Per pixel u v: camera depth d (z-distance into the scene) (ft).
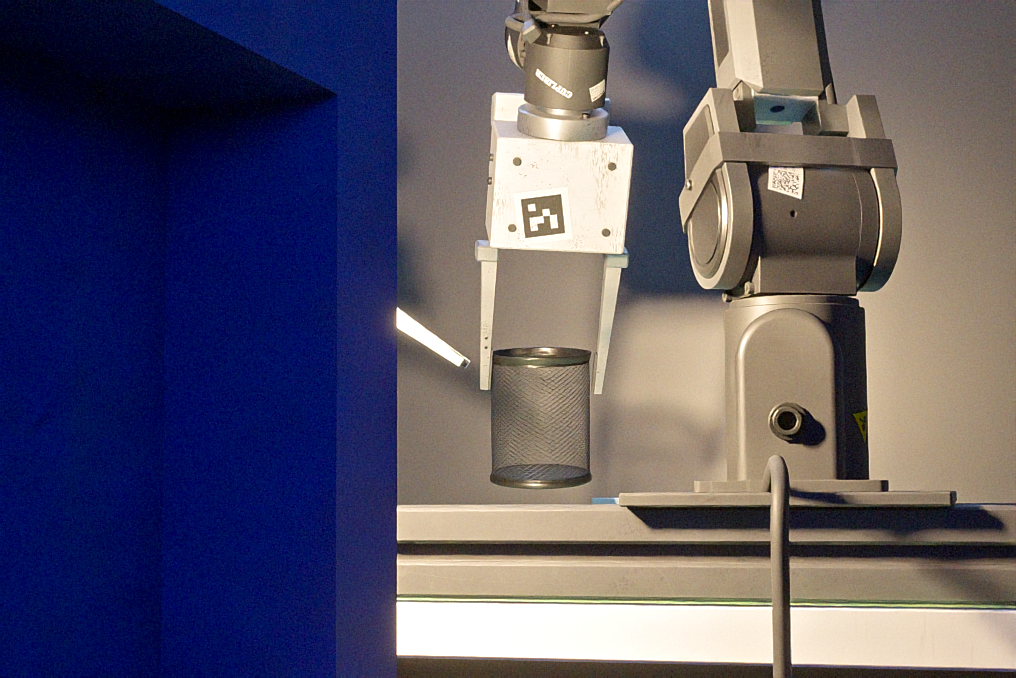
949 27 5.394
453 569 2.446
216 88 0.361
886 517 2.287
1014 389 5.246
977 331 5.291
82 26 0.312
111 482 0.355
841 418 2.334
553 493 5.617
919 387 5.324
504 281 5.725
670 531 2.365
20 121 0.329
